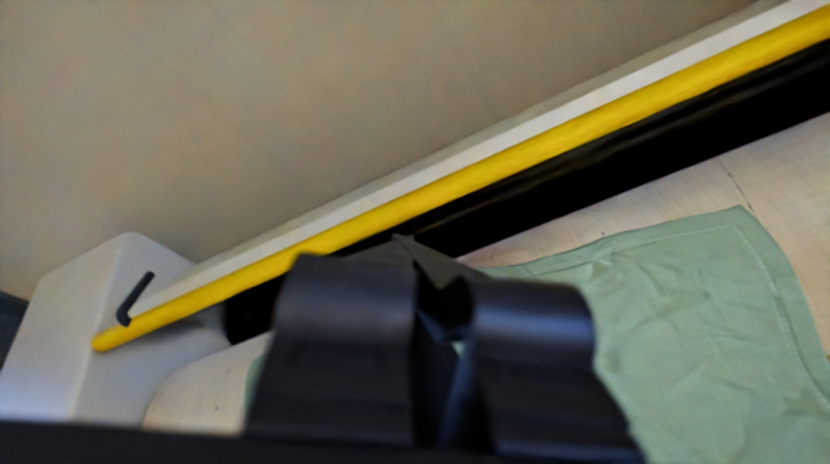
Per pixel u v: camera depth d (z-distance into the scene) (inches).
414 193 13.79
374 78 21.25
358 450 2.08
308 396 2.27
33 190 23.75
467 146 15.25
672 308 11.85
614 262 12.77
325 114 22.44
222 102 21.21
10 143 21.44
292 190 26.13
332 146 24.03
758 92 15.99
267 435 2.10
